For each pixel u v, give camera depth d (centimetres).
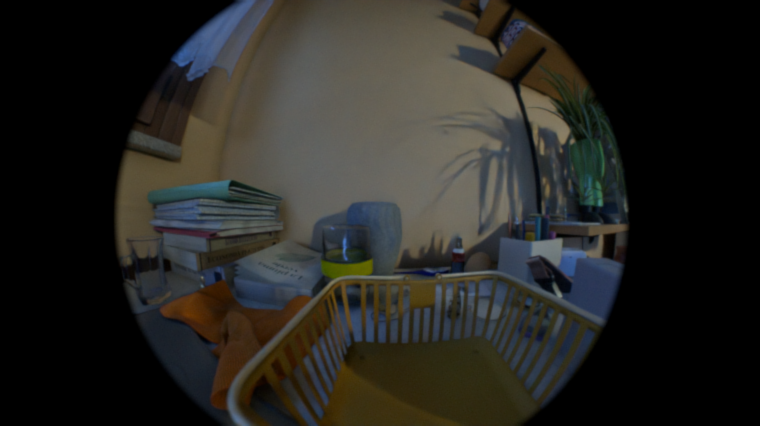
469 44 42.8
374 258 31.0
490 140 43.1
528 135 41.9
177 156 26.3
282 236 45.8
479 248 43.4
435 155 43.9
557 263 20.2
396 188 44.4
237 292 20.8
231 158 46.8
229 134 46.9
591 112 17.1
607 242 39.2
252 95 46.6
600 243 39.7
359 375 10.2
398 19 44.0
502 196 43.0
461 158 43.6
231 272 24.1
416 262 44.2
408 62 44.0
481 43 42.4
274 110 46.0
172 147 24.1
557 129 41.2
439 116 43.8
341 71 45.0
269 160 46.0
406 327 17.6
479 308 19.7
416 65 43.9
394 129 44.4
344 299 14.2
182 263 18.4
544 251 20.1
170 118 22.4
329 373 8.4
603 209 27.2
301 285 21.5
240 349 8.2
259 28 41.3
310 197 45.4
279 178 45.8
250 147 46.4
